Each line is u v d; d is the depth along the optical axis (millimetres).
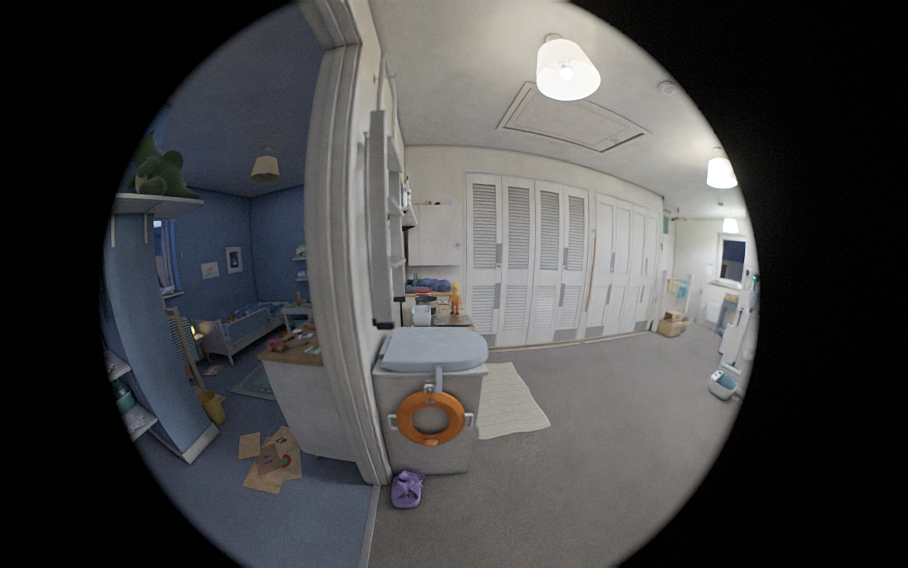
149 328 527
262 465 784
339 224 537
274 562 283
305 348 827
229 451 783
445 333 997
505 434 1174
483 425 1279
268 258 2899
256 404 1294
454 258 1999
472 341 904
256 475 704
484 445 1106
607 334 2433
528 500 689
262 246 2845
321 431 840
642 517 337
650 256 2152
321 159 476
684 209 1960
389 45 574
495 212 2062
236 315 2398
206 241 1866
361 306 661
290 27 307
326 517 597
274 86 663
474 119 1345
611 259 2166
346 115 452
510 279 2227
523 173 1936
